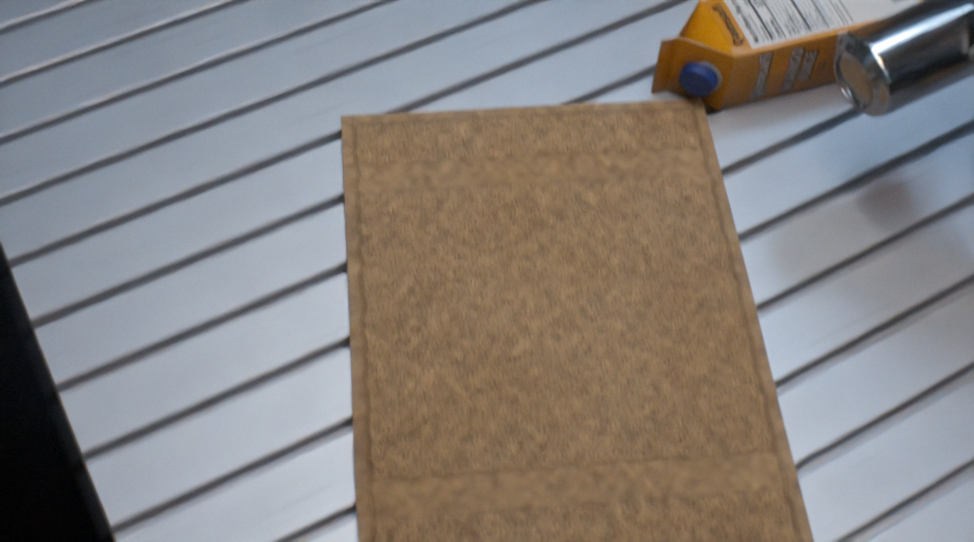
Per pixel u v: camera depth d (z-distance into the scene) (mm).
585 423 984
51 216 1087
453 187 1118
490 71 1209
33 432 1844
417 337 1025
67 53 1200
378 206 1102
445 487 948
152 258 1066
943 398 1012
